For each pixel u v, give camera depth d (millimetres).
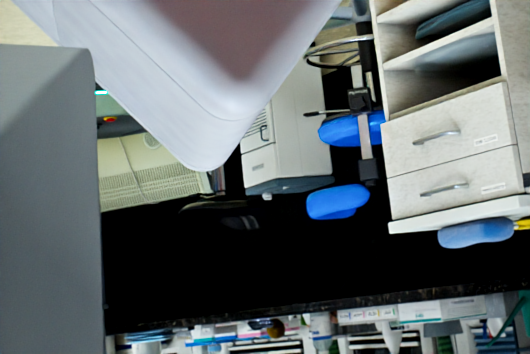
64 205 77
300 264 4574
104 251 5340
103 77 1031
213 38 781
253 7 794
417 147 2730
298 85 4198
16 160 64
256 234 4861
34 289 70
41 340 73
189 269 5117
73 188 80
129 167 5134
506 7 2546
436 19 2899
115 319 5245
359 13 3472
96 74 1048
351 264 4246
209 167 1053
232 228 4668
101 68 1002
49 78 72
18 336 67
